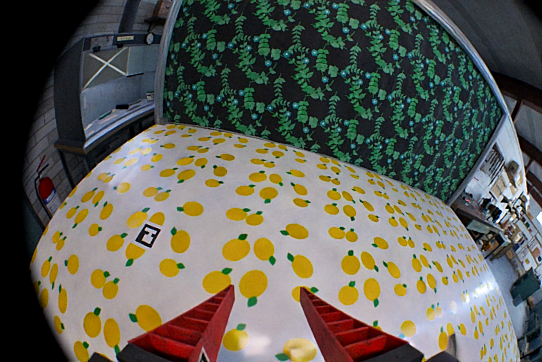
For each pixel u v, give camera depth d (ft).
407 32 1.047
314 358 0.520
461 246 1.771
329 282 0.862
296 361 0.491
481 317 0.843
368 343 0.207
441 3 1.739
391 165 2.320
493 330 0.694
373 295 0.870
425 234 1.615
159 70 0.987
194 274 0.620
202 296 0.564
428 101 1.636
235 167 1.342
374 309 0.796
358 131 1.950
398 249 1.267
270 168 1.511
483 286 1.239
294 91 1.582
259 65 1.351
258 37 1.126
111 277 0.340
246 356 0.445
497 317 0.845
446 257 1.427
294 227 1.086
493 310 0.934
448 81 1.386
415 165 2.353
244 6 0.825
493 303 1.030
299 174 1.601
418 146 2.098
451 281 1.155
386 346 0.210
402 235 1.439
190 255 0.677
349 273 0.949
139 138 1.125
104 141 1.133
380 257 1.133
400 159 2.249
